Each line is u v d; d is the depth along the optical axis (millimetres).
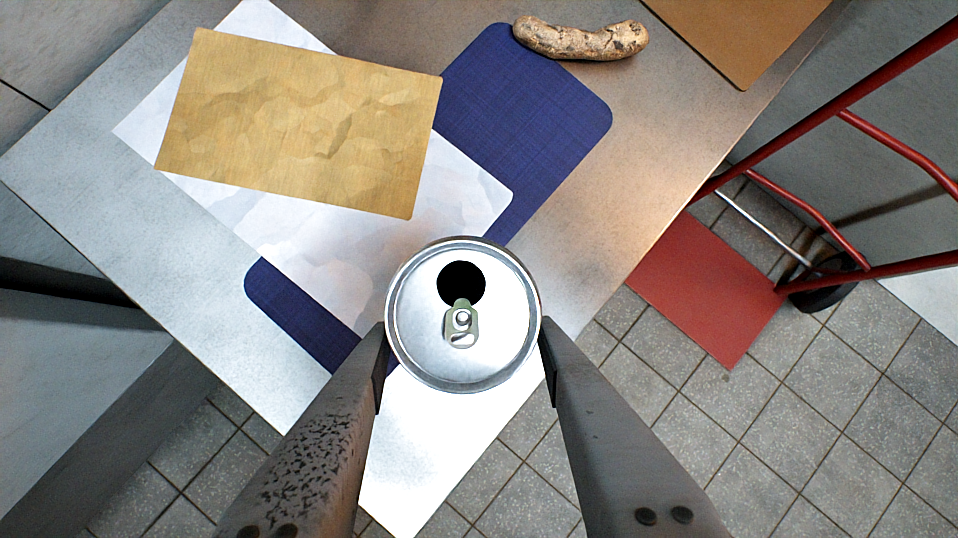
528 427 1398
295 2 577
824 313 1483
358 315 526
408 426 516
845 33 1007
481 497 1366
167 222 535
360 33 575
